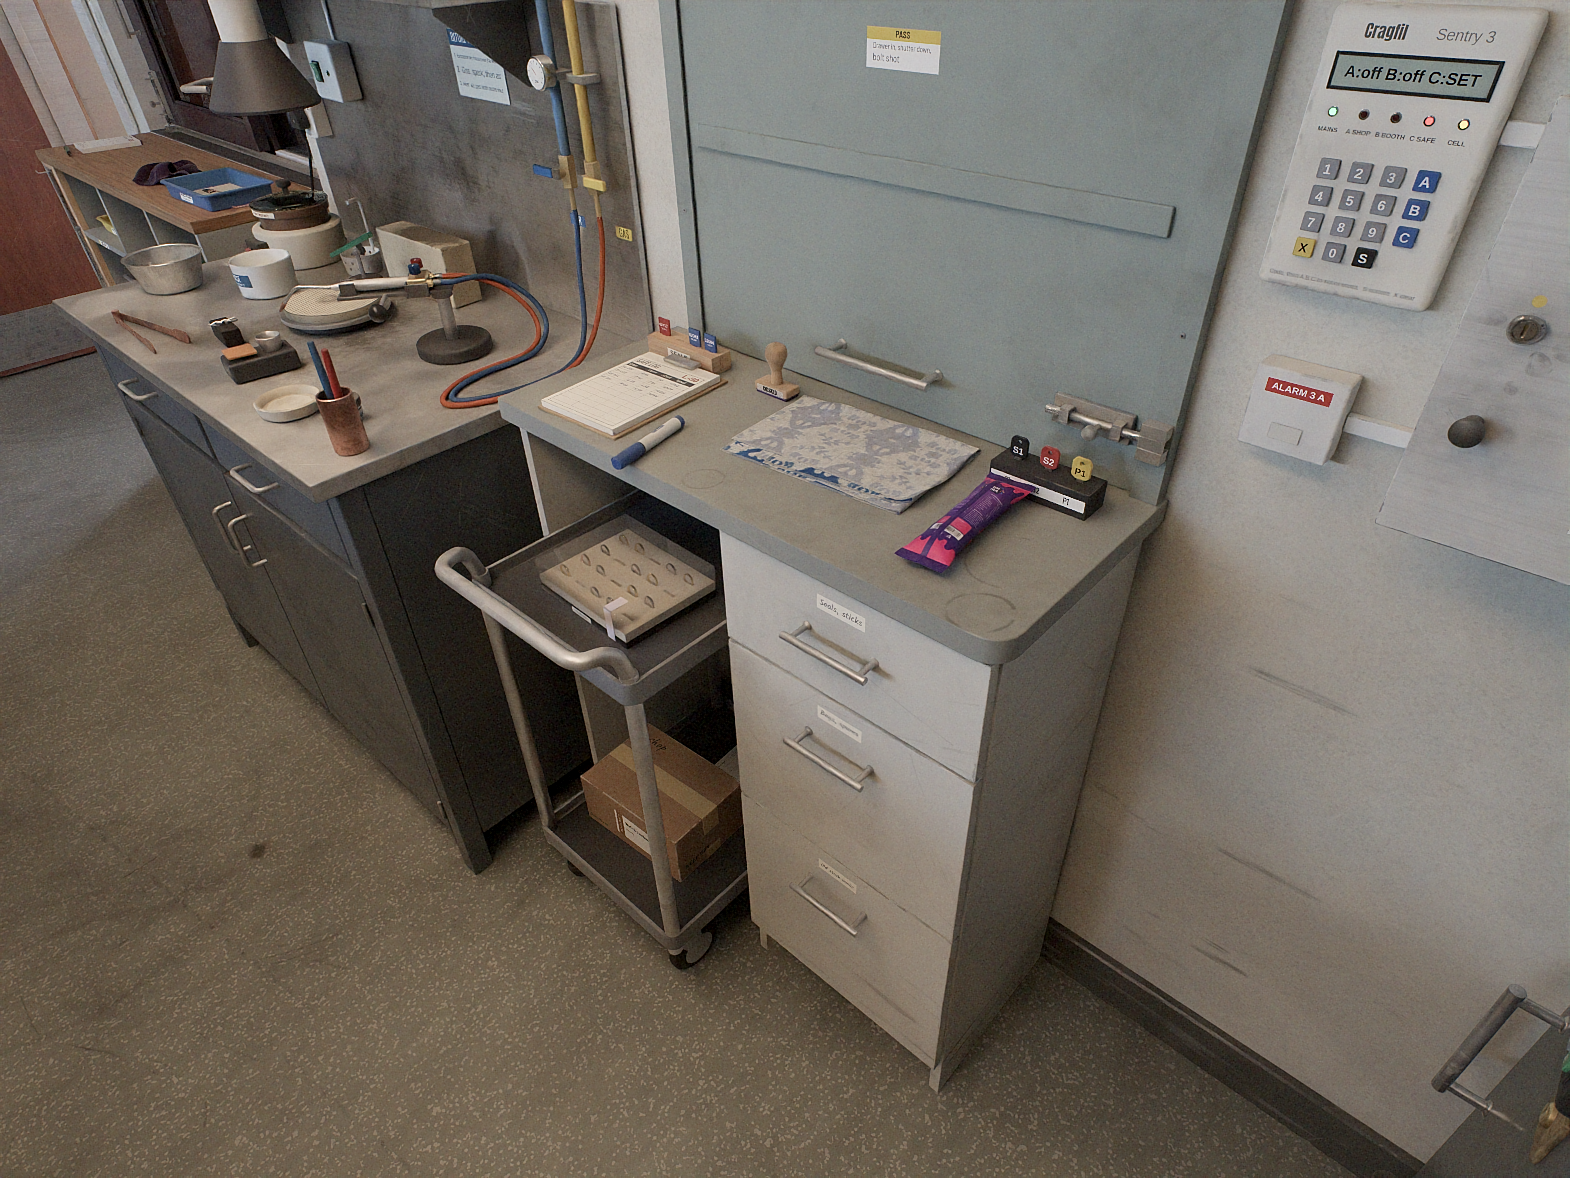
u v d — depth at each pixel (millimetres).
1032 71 952
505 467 1498
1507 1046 1126
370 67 1798
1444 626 949
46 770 2080
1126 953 1522
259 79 1571
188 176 2226
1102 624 1133
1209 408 1007
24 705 2249
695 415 1290
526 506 1560
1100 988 1586
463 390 1488
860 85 1093
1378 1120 1321
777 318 1363
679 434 1246
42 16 3488
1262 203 882
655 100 1351
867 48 1064
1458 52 720
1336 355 899
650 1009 1604
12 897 1819
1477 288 716
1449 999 1150
